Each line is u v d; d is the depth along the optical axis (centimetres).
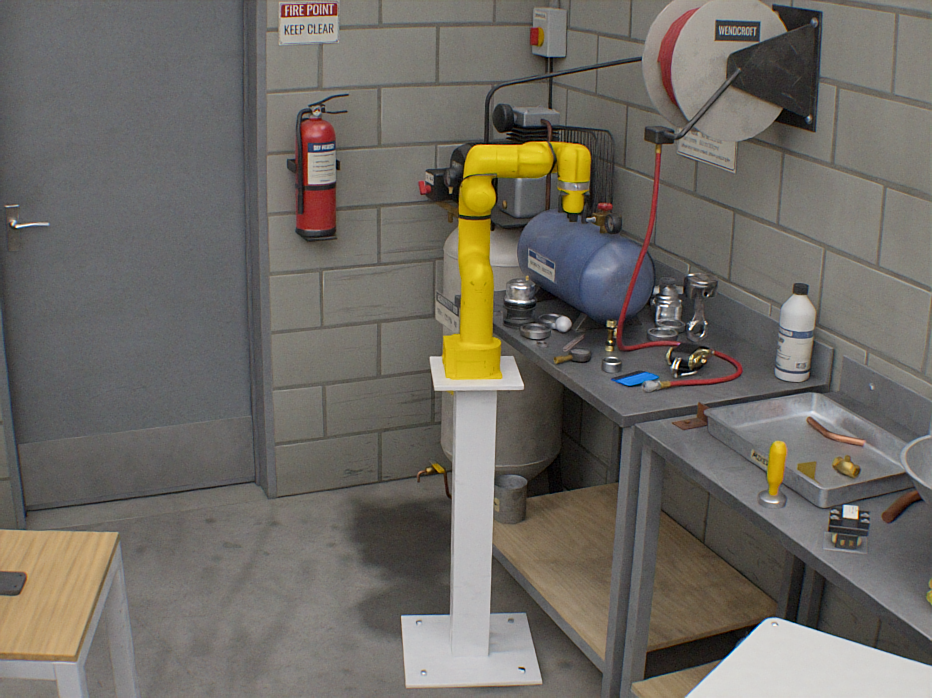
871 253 281.5
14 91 370.3
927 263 263.7
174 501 429.7
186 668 331.6
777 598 331.8
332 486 442.6
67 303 399.1
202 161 402.5
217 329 422.9
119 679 234.7
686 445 262.7
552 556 354.2
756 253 325.1
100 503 425.6
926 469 217.6
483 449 320.3
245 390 433.8
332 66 394.8
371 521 420.6
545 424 405.2
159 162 396.8
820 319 302.8
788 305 296.0
